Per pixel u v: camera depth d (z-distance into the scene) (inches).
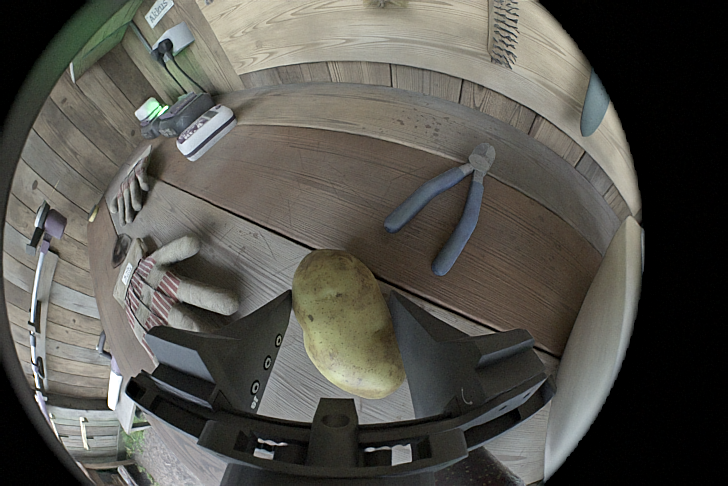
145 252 8.86
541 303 3.71
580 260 3.17
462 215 5.66
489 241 5.23
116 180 19.06
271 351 3.70
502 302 4.38
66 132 9.98
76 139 12.26
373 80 10.43
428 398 2.31
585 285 2.69
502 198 5.57
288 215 7.67
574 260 3.37
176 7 6.06
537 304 3.78
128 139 20.73
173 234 9.29
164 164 13.63
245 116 12.48
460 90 7.57
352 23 6.51
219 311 6.02
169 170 12.68
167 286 6.50
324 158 8.45
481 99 7.05
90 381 19.19
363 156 7.96
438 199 6.34
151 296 6.46
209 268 7.69
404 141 7.80
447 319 4.83
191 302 6.34
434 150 7.22
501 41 2.41
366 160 7.83
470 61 5.12
